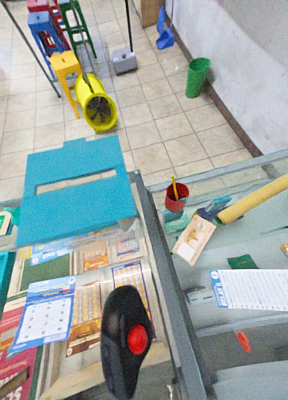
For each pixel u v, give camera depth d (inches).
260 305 13.99
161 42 98.77
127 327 9.76
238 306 14.07
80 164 8.54
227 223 16.17
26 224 7.24
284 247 15.72
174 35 97.97
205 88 76.39
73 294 11.96
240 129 60.12
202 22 72.04
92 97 57.72
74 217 7.14
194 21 77.44
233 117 62.47
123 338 9.38
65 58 65.73
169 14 100.88
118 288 11.16
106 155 8.63
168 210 18.65
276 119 47.45
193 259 15.91
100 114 65.99
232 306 14.10
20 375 10.39
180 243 16.83
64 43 91.60
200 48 75.77
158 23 101.63
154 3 101.94
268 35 46.88
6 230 14.62
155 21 107.33
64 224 7.04
